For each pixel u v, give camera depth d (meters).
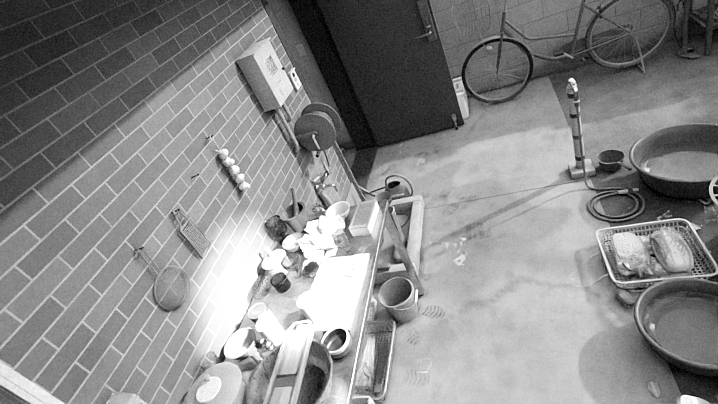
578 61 4.207
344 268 1.993
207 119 2.101
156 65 1.863
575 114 2.766
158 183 1.745
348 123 4.462
